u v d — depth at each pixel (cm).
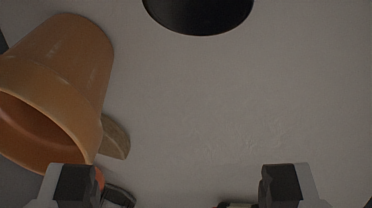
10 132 38.2
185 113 45.4
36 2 37.3
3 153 37.2
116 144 49.1
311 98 38.1
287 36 33.1
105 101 47.5
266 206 11.5
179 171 56.4
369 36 29.8
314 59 34.1
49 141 39.3
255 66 36.8
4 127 37.8
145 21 36.0
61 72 30.9
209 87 40.9
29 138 39.2
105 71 36.6
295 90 37.9
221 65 37.9
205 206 63.9
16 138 38.5
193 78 40.4
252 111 42.0
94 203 12.1
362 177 46.4
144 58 40.0
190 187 59.5
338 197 51.7
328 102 37.9
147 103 45.7
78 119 30.0
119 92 45.4
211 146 49.2
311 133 42.3
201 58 37.9
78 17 36.6
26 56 30.5
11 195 62.0
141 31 37.1
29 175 67.4
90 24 36.8
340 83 35.5
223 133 46.4
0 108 37.1
